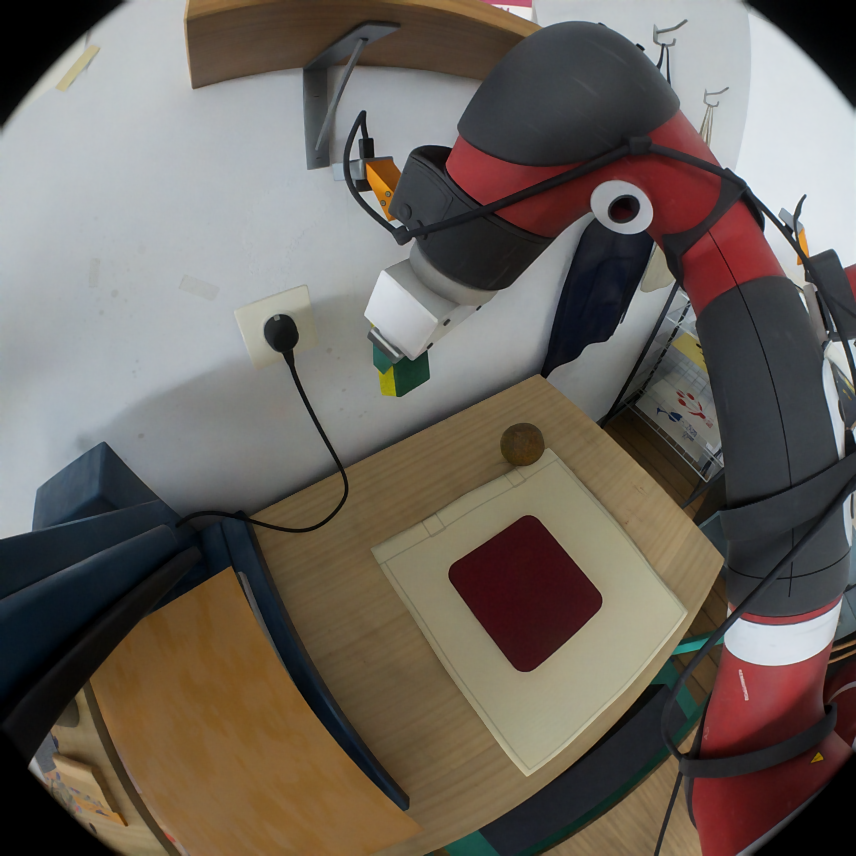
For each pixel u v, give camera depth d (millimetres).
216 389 322
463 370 586
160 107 94
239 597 272
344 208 273
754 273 110
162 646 216
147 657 201
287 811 129
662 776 245
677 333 1396
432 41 108
